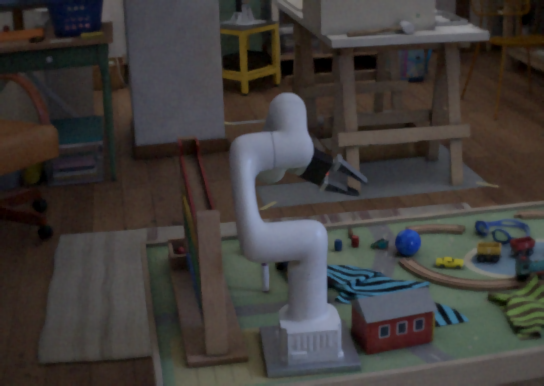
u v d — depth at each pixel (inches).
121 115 225.07
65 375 108.39
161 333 76.94
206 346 71.50
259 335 76.15
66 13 166.75
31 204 166.34
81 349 113.82
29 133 144.30
